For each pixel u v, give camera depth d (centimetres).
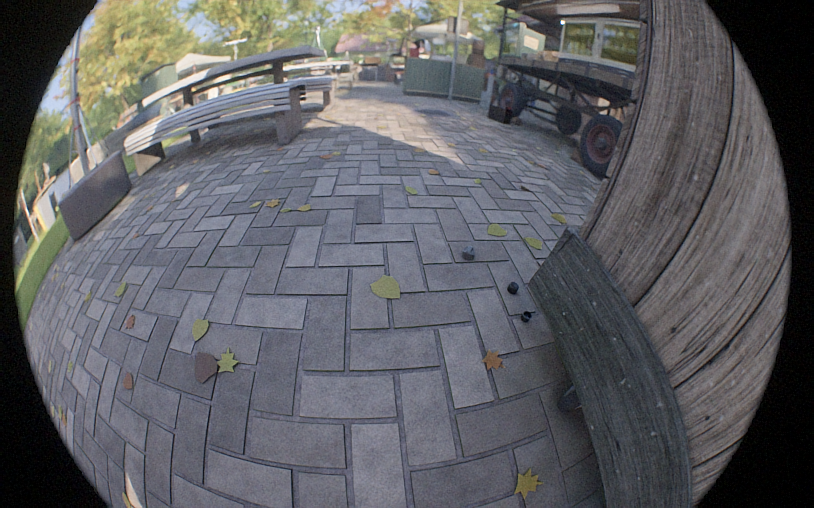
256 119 251.7
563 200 117.3
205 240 71.8
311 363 45.8
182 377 35.3
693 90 7.8
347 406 39.9
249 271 63.7
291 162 126.8
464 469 30.8
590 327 30.6
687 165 13.1
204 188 104.4
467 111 328.6
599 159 164.0
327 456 31.6
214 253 67.4
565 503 20.6
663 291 18.3
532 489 25.2
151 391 28.9
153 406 26.4
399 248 75.8
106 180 75.4
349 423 37.5
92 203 64.7
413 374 46.4
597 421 23.1
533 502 22.9
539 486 25.5
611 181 27.7
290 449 31.2
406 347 51.0
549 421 36.6
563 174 154.2
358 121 212.2
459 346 51.7
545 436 34.0
